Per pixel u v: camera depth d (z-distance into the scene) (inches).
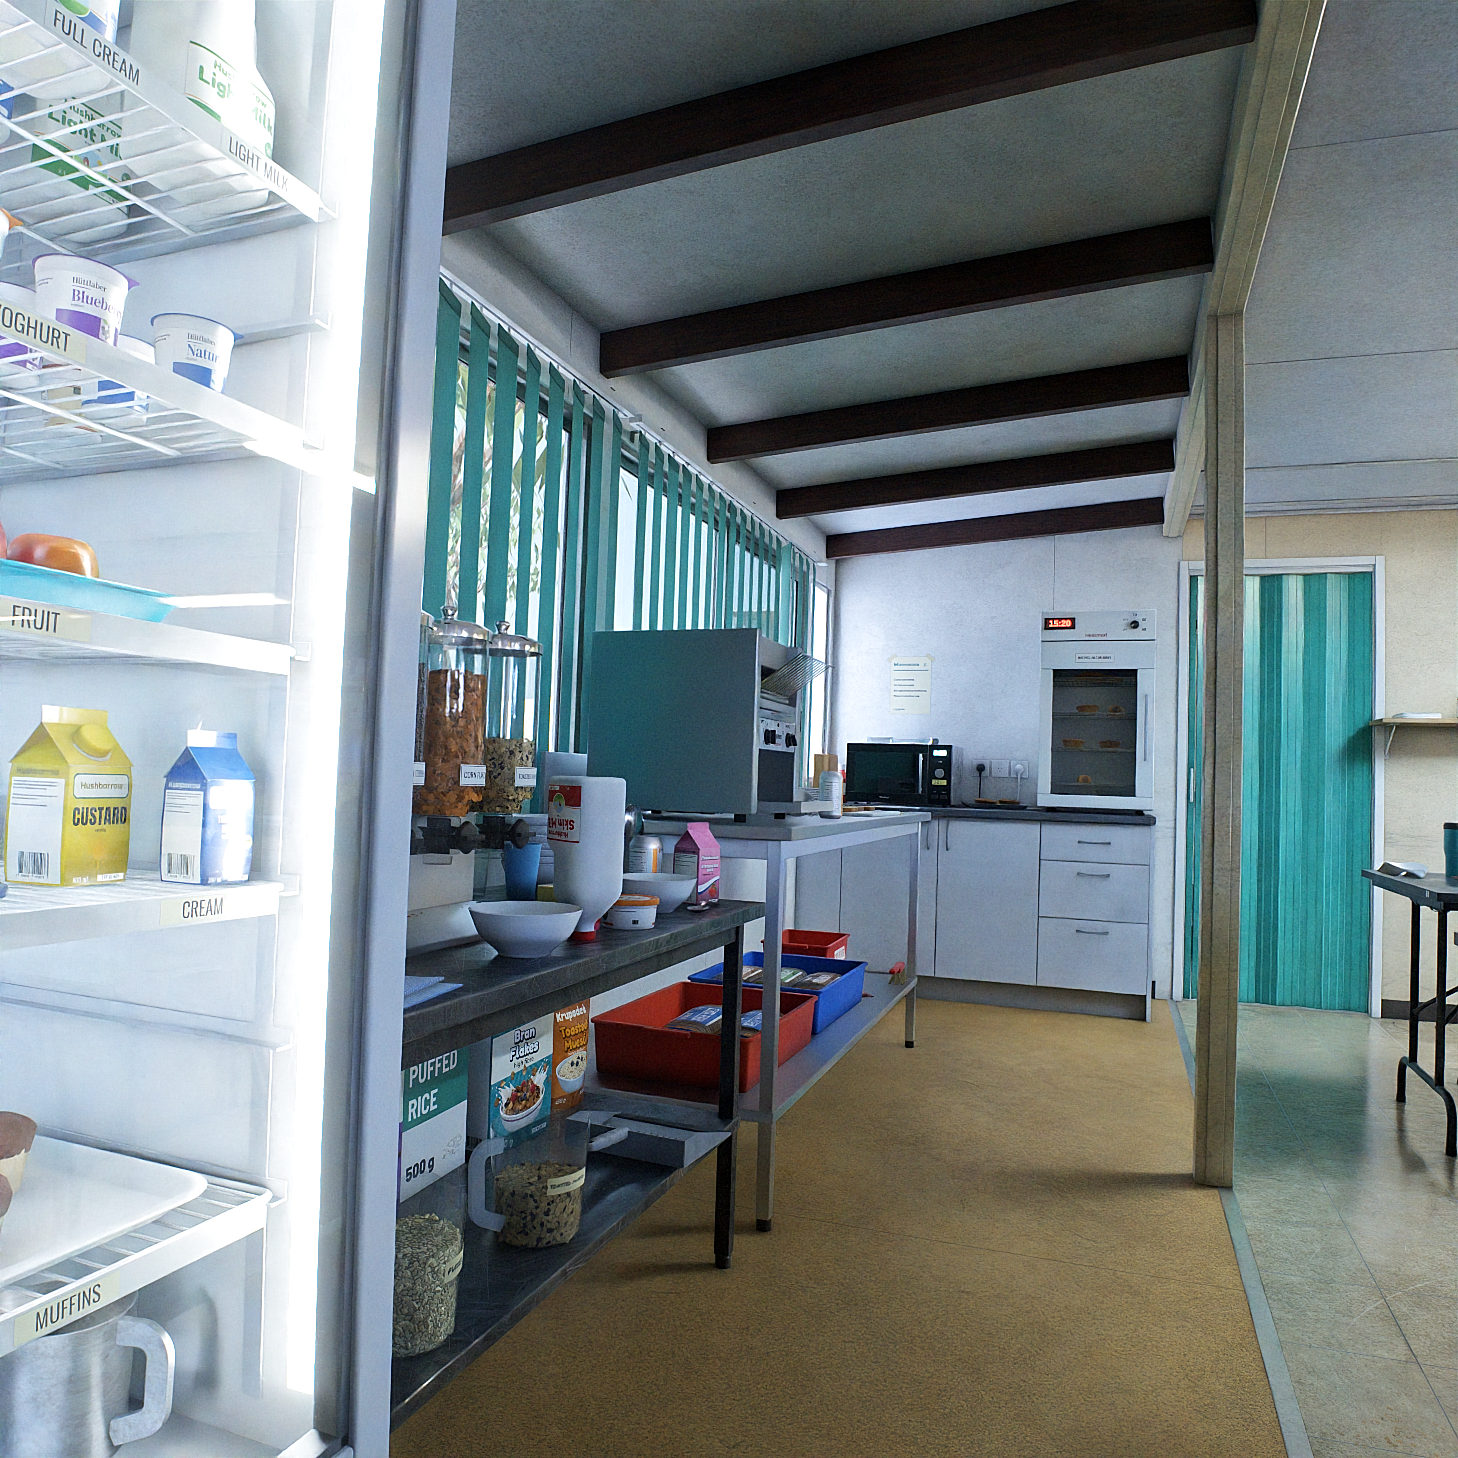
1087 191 93.34
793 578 182.73
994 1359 69.38
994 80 71.66
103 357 29.81
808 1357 69.08
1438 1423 62.27
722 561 149.51
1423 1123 122.45
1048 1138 114.87
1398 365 125.31
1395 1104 130.10
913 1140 113.11
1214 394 105.48
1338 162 85.31
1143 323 120.46
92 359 29.48
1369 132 81.05
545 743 103.80
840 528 208.75
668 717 97.65
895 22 71.93
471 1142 72.07
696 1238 86.96
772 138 77.29
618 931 65.75
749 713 94.97
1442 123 79.29
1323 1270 83.37
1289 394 136.31
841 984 125.53
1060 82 71.70
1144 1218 93.47
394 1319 46.29
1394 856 183.31
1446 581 182.70
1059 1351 70.54
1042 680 186.31
